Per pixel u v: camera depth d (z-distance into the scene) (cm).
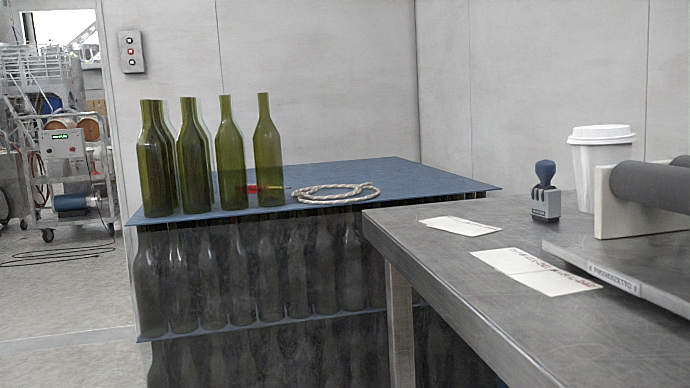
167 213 150.5
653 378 35.8
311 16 256.9
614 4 127.8
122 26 242.7
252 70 255.6
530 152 171.0
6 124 1582.5
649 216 60.6
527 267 58.8
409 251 68.7
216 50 251.4
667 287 45.2
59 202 478.7
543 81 160.2
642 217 60.4
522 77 171.7
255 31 253.3
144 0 242.7
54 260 413.9
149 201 172.1
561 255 58.3
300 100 261.8
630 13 123.0
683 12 108.6
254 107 258.3
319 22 257.9
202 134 255.8
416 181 179.2
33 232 519.3
